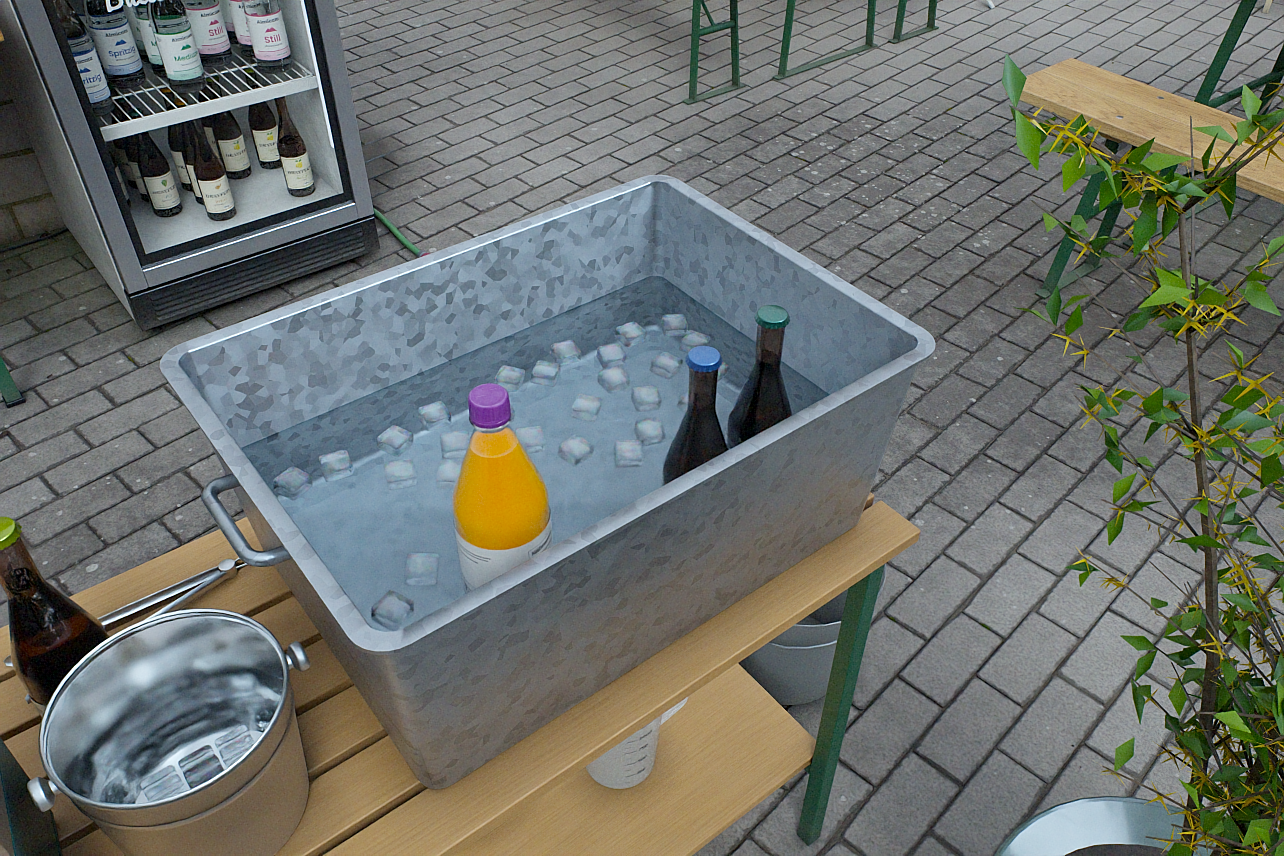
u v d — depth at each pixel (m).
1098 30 3.957
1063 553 1.972
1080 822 1.194
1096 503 2.073
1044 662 1.784
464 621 0.738
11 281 2.607
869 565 1.071
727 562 0.957
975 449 2.188
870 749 1.654
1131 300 2.609
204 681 0.869
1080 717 1.705
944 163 3.148
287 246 2.519
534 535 0.852
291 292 2.592
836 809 1.578
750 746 1.430
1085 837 1.187
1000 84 3.582
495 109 3.390
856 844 1.537
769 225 2.864
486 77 3.577
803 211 2.923
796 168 3.114
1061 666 1.784
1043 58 3.753
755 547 0.976
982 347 2.462
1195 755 0.847
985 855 1.528
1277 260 2.755
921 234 2.837
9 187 2.674
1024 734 1.680
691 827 1.341
